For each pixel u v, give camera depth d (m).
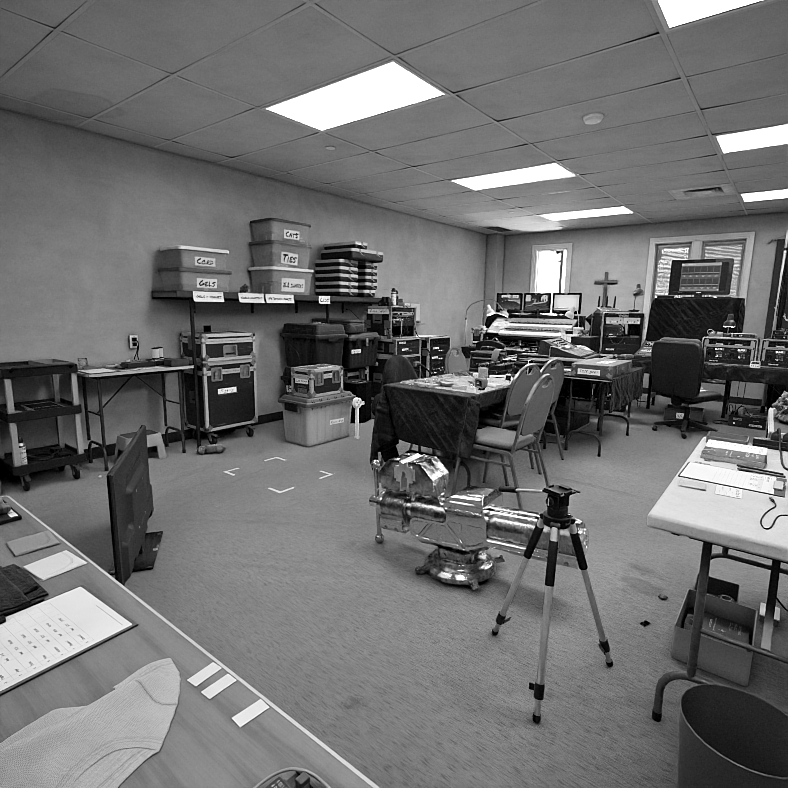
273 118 3.659
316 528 3.036
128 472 2.488
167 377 4.747
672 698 1.750
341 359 5.591
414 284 7.646
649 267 7.866
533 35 2.487
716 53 2.643
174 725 0.724
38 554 1.205
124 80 3.075
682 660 1.928
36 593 1.032
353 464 4.273
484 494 2.412
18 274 3.748
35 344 3.884
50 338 3.958
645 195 5.912
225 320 5.162
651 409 6.855
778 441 2.214
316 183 5.589
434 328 8.217
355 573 2.532
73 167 3.946
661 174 4.985
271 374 5.707
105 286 4.229
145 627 0.940
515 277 9.285
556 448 4.862
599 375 4.485
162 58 2.789
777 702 1.741
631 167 4.773
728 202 6.244
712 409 6.923
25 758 0.637
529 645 2.012
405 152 4.406
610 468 4.275
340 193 6.067
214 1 2.254
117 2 2.276
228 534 2.939
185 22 2.425
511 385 3.731
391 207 6.873
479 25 2.412
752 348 5.561
